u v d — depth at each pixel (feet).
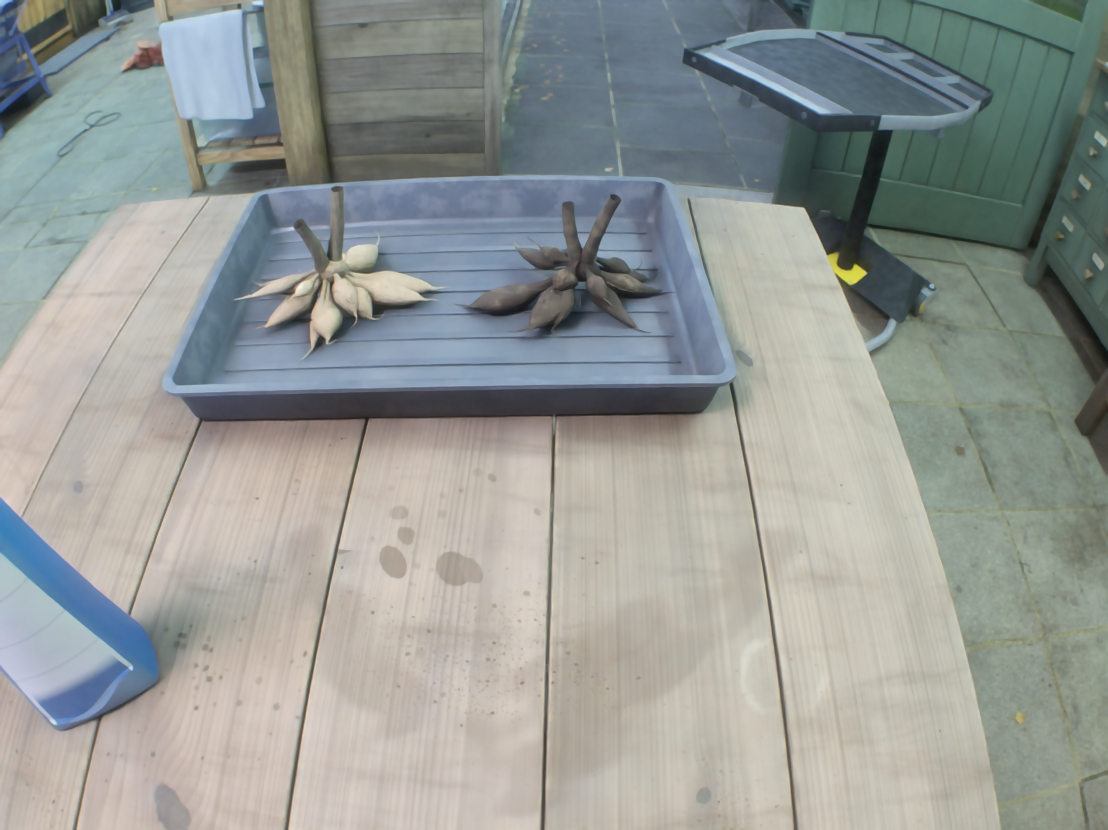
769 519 1.710
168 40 6.197
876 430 1.922
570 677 1.427
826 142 7.014
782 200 7.545
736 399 1.987
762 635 1.497
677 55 11.449
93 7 15.150
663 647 1.478
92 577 1.495
